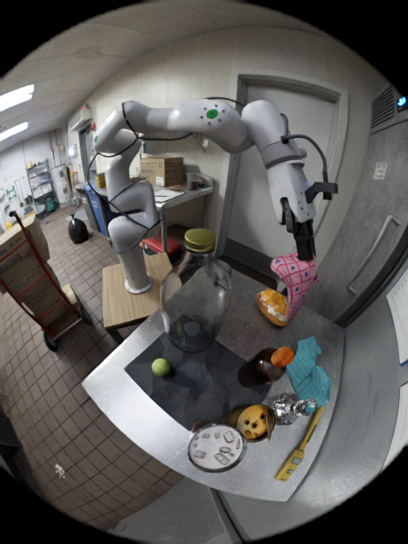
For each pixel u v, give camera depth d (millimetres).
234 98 717
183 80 739
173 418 227
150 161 1218
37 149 2022
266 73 415
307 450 128
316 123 590
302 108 568
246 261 1865
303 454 117
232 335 377
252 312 429
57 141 2438
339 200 767
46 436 339
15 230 534
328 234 970
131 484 289
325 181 154
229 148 240
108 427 618
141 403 244
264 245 1599
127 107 203
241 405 238
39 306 807
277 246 1507
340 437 98
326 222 934
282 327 391
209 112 161
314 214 223
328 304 622
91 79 695
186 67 606
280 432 187
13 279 567
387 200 233
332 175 696
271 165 218
